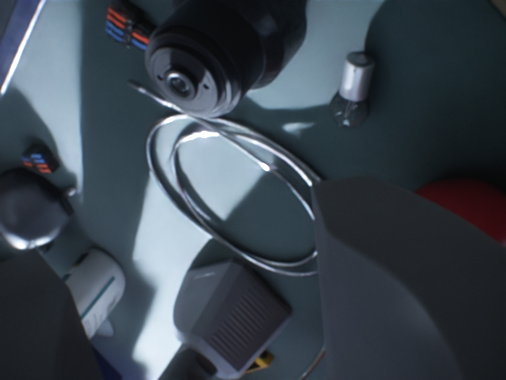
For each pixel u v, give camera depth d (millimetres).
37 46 494
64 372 85
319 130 405
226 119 439
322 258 122
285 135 424
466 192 334
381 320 96
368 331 102
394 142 381
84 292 662
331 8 337
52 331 88
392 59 340
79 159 584
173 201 546
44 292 100
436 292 83
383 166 399
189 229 572
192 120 462
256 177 471
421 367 86
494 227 322
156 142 504
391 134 377
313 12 345
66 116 544
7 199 648
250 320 554
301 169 418
